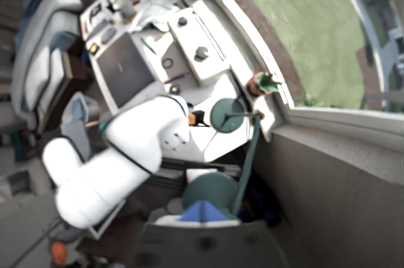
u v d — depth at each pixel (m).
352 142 0.152
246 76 0.421
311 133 0.287
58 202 0.067
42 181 1.483
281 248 0.568
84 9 0.842
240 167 0.519
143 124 0.153
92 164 0.120
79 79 0.854
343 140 0.178
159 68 0.450
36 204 0.851
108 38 0.389
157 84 0.463
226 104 0.464
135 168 0.153
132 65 0.425
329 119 0.222
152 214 1.382
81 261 0.574
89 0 0.807
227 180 0.197
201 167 0.483
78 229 0.591
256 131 0.204
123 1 0.305
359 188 0.105
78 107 0.847
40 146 1.279
